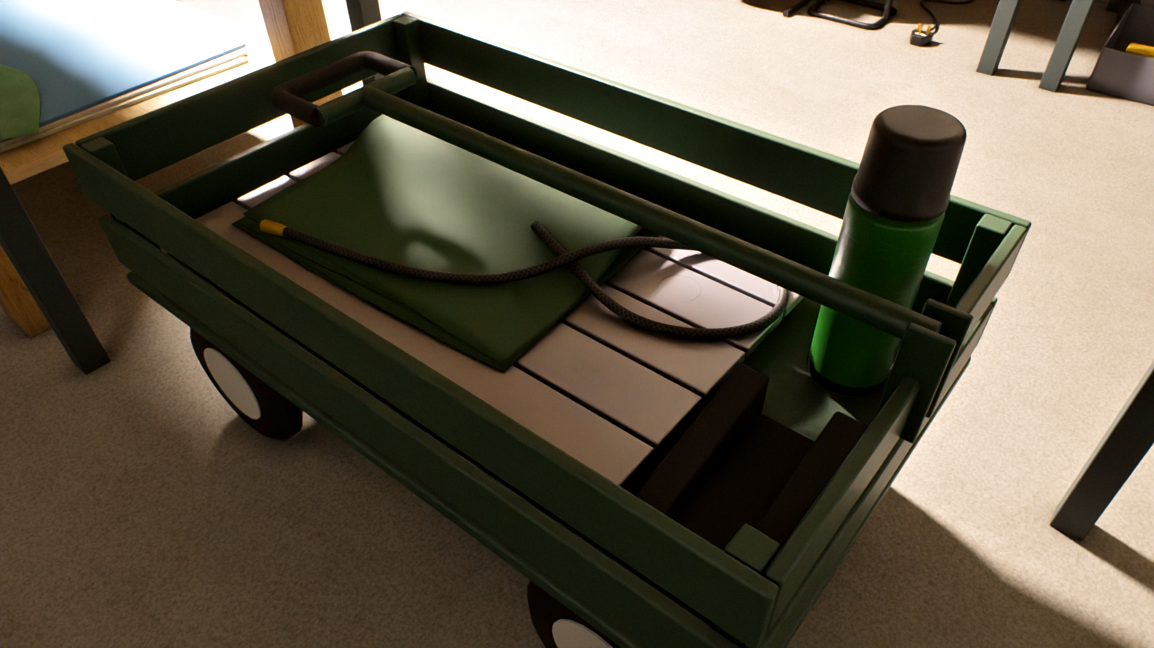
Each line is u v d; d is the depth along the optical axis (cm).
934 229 63.6
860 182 63.6
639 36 189.6
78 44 134.2
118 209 79.3
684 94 167.2
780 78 172.5
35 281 97.1
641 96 87.6
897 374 56.1
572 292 78.9
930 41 184.5
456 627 80.7
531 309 77.4
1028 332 112.4
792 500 60.4
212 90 89.0
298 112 78.9
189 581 84.7
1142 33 180.6
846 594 83.0
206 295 76.4
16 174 108.8
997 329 112.9
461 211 88.6
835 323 71.6
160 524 89.9
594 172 98.6
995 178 142.2
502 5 204.8
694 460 63.5
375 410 65.1
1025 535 88.1
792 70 175.4
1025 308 116.2
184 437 99.3
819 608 81.9
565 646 70.7
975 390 104.2
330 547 87.6
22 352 110.8
